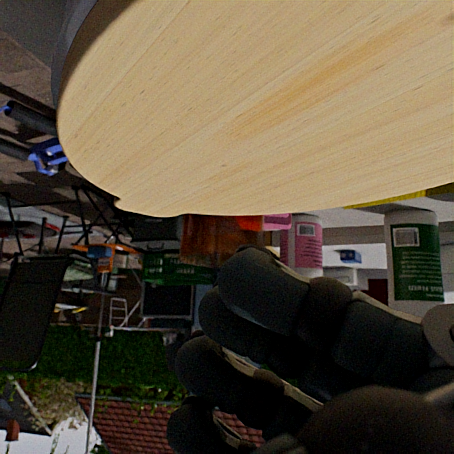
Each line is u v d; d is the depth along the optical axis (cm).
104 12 13.2
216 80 15.4
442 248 70.3
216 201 28.7
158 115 17.9
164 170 23.8
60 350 792.5
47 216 381.4
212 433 10.4
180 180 25.2
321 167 22.6
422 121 17.6
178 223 265.1
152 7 12.1
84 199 331.3
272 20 12.4
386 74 14.7
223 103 16.9
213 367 10.4
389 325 7.8
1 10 25.8
